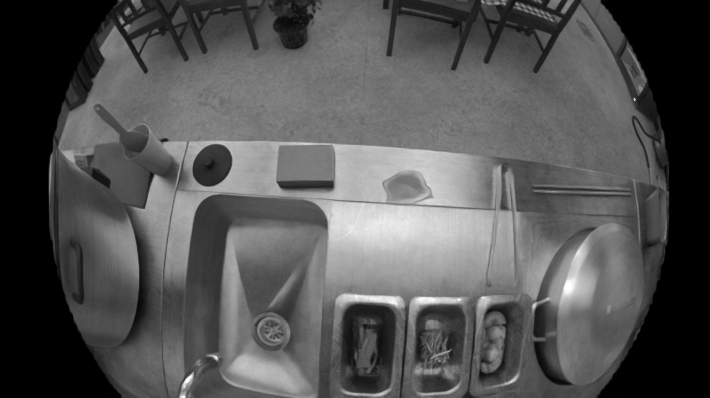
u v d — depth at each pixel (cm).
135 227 54.7
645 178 153.9
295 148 56.3
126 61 179.2
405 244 54.9
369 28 179.5
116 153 59.5
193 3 133.0
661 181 154.5
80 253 27.4
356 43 175.1
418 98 163.3
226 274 69.8
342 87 164.7
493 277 53.1
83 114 165.7
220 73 168.8
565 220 56.3
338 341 43.8
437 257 54.2
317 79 166.3
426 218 56.3
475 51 176.2
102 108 34.8
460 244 54.9
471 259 54.1
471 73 170.1
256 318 66.8
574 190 58.4
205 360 32.3
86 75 154.9
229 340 64.9
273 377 62.6
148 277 51.7
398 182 58.2
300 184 56.1
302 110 160.1
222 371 62.3
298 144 60.4
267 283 69.5
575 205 57.4
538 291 52.1
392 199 57.3
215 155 58.9
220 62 171.7
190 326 51.9
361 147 60.3
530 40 184.1
